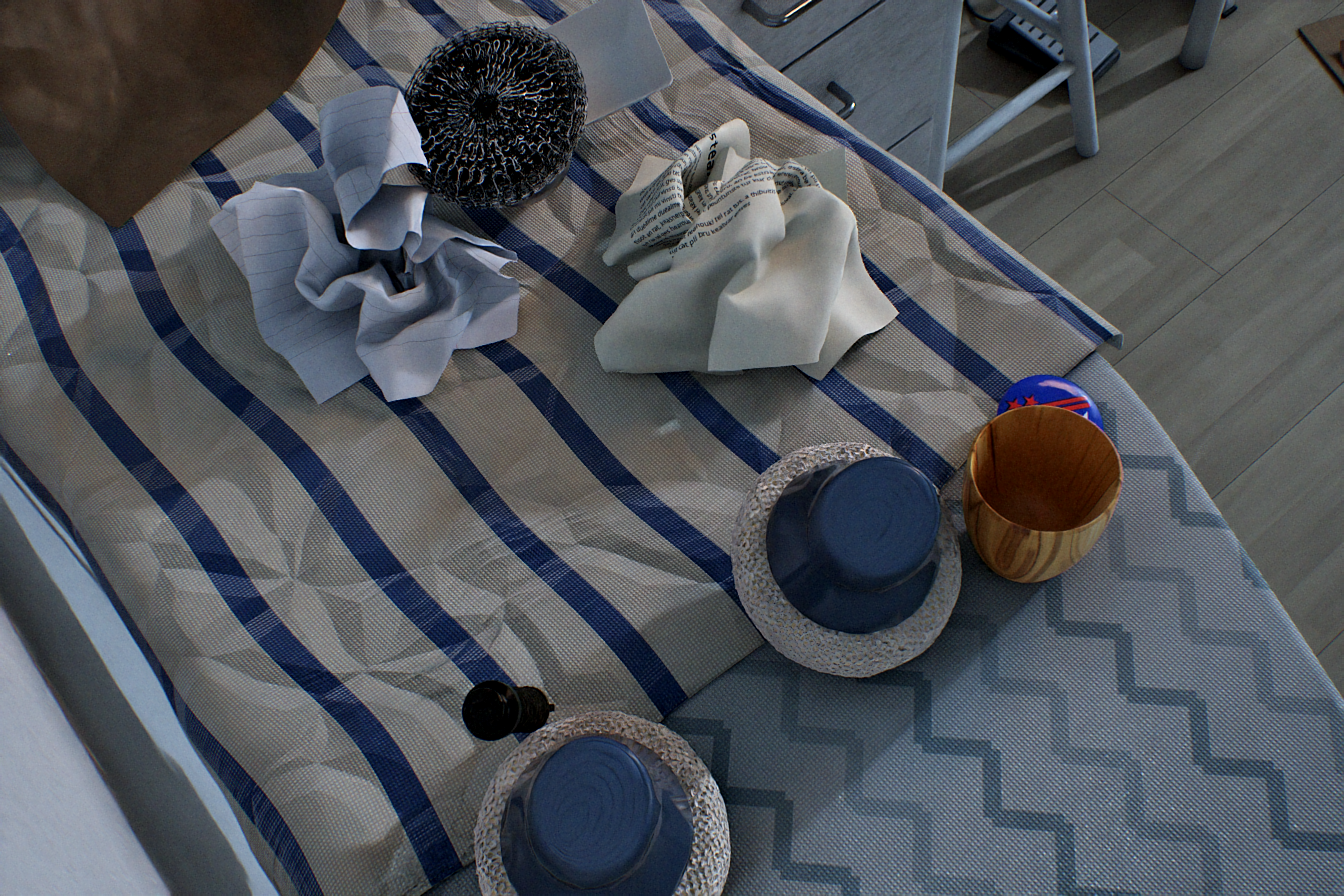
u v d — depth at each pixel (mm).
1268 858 475
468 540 565
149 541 574
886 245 622
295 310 628
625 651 533
